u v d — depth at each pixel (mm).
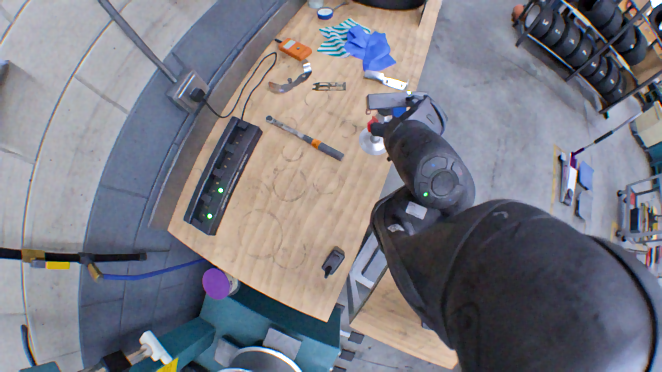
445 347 522
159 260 635
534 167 1634
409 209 330
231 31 613
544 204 1546
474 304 84
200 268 952
